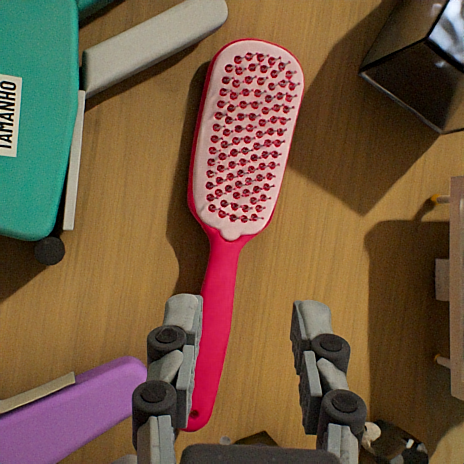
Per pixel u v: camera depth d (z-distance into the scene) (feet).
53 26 1.078
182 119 1.269
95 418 1.135
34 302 1.203
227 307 1.218
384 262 1.406
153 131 1.254
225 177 1.240
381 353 1.411
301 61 1.336
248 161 1.204
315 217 1.357
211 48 1.281
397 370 1.423
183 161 1.272
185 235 1.279
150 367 0.667
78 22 1.209
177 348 0.667
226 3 1.287
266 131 1.213
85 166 1.220
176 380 0.644
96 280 1.233
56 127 1.084
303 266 1.353
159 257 1.265
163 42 1.156
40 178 1.079
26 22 1.067
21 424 1.101
